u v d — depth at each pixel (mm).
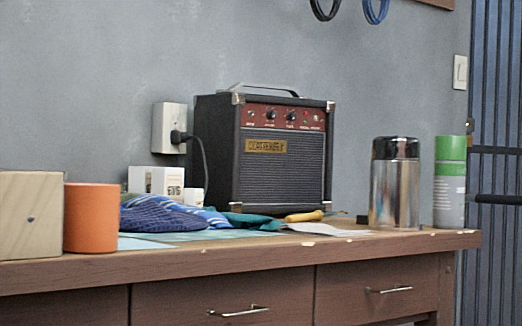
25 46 1763
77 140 1861
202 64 2116
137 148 1979
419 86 2805
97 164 1900
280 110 1974
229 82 2185
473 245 1808
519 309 3993
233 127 1881
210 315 1326
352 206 2567
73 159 1855
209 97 1955
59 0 1818
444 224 1816
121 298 1205
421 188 2832
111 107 1923
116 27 1926
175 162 2063
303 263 1415
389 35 2677
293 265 1397
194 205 1806
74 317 1149
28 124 1773
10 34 1738
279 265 1373
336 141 2503
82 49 1863
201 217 1544
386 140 1710
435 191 1834
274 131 1966
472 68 3151
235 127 1879
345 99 2528
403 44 2733
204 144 1967
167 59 2036
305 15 2388
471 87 3151
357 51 2562
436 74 2876
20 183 1061
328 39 2463
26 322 1097
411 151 1708
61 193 1104
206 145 1961
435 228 1828
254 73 2249
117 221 1173
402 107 2739
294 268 1467
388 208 1704
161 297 1257
